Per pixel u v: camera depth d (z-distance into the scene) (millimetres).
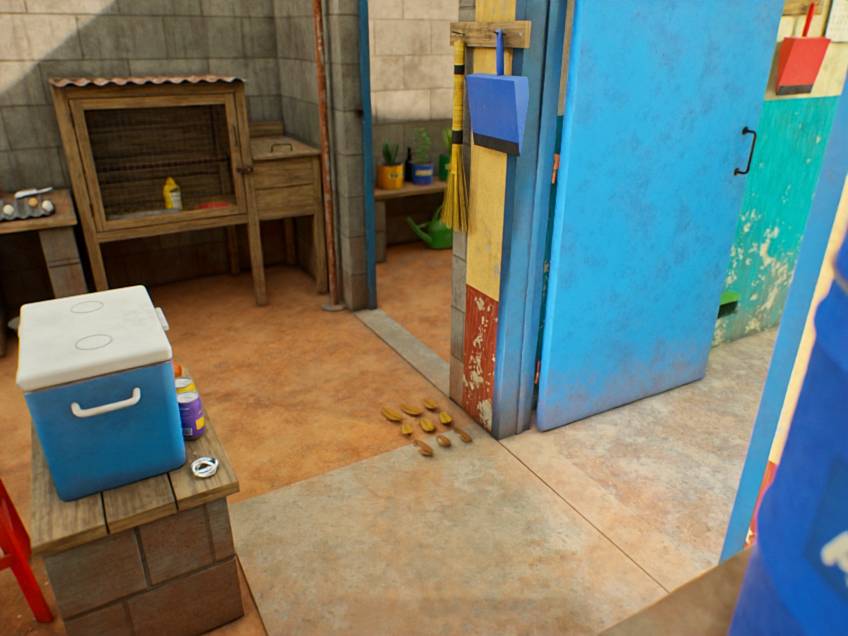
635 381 2530
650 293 2375
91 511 1363
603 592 1709
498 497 2055
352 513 1984
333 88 3033
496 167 2014
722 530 1924
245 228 3919
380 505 2018
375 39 3905
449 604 1670
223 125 3423
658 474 2167
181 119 3485
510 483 2119
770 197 2831
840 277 669
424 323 3300
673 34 1973
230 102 3022
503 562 1803
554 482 2125
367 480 2130
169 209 3225
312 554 1827
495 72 1923
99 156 3349
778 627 757
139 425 1401
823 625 680
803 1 2443
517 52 1816
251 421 2463
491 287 2177
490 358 2274
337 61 2929
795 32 2512
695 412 2522
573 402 2395
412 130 4255
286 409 2542
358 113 2996
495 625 1612
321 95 3020
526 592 1707
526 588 1719
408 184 4217
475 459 2237
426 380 2759
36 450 1560
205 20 3401
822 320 705
